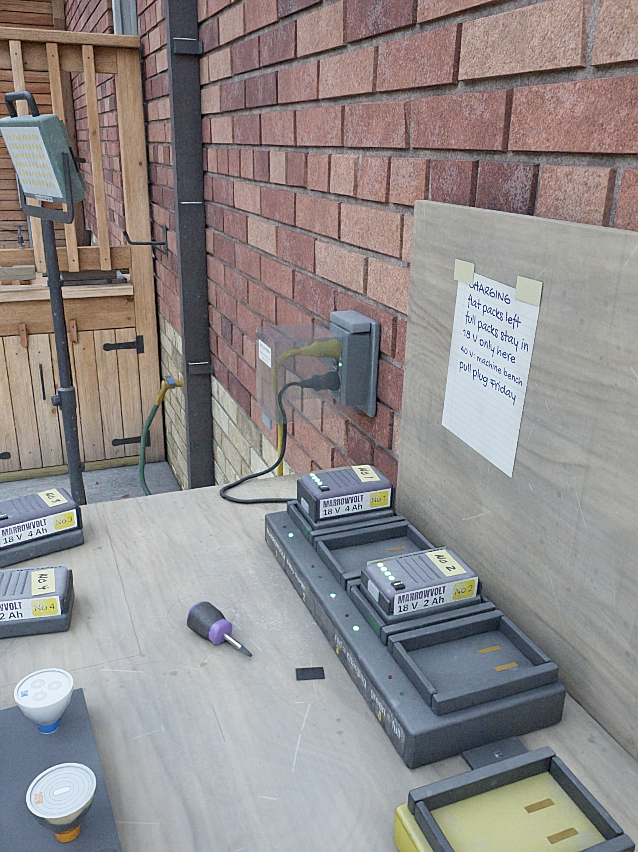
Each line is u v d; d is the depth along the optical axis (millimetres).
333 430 1365
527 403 754
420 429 978
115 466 3279
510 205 795
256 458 1904
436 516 964
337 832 593
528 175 761
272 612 869
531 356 739
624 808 619
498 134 799
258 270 1694
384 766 657
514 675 678
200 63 1974
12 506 969
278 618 858
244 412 1982
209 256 2143
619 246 613
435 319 908
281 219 1505
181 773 646
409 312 969
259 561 974
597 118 662
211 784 635
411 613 758
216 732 691
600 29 648
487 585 866
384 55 1020
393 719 665
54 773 560
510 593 823
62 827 532
